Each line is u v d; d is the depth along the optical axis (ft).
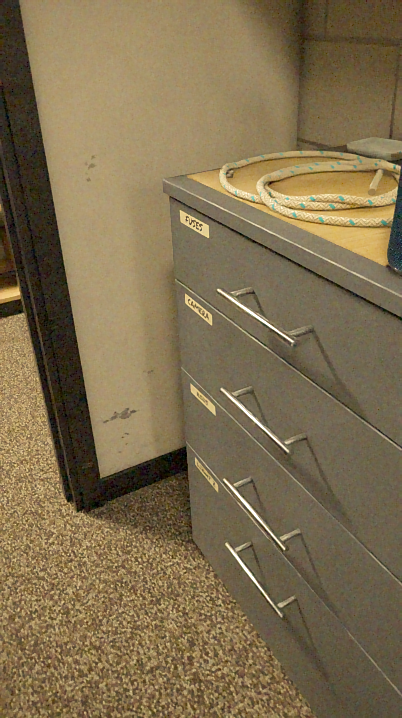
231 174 2.991
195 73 3.832
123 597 4.258
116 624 4.079
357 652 2.725
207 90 3.920
